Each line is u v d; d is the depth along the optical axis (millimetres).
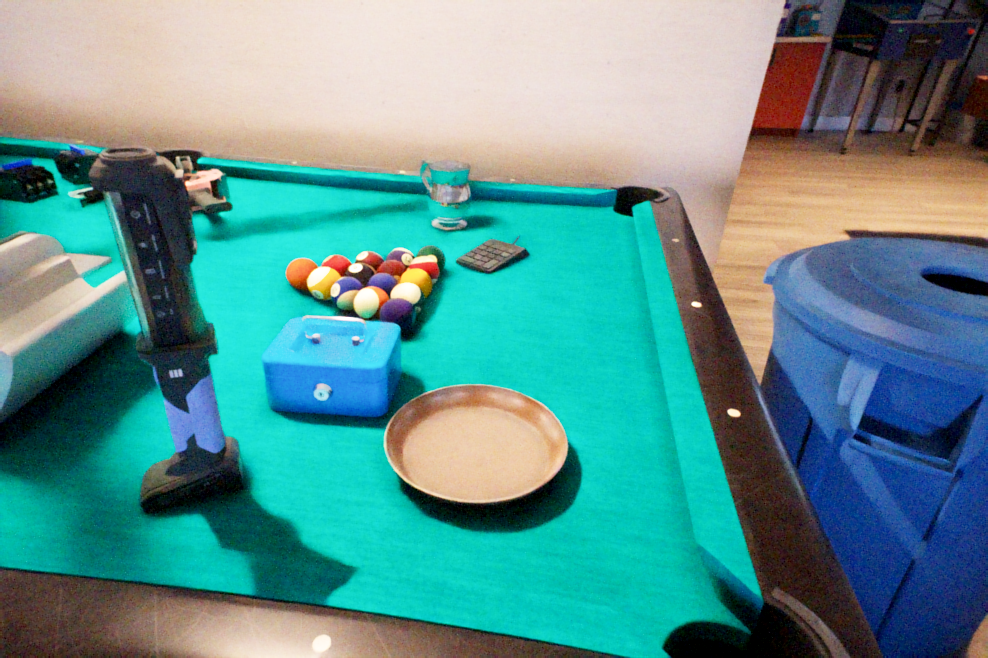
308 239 1312
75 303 741
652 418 799
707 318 959
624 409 814
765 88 5652
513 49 2413
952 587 1234
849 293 1165
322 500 659
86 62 2713
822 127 6132
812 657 497
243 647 477
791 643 517
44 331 693
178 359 577
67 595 516
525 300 1088
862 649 498
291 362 750
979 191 4359
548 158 2582
